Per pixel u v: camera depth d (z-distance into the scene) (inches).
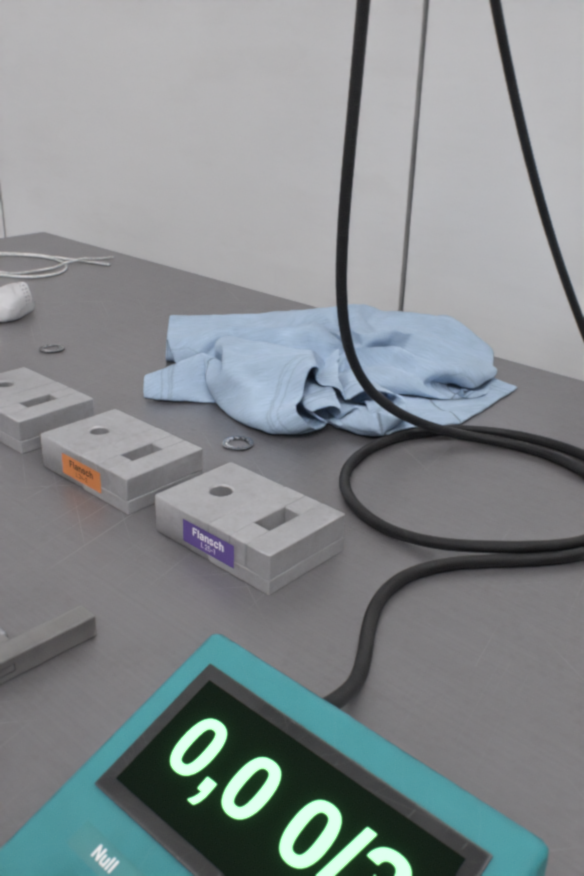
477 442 23.83
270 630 16.02
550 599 17.20
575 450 23.21
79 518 19.57
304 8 34.69
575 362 31.09
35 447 22.76
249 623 16.20
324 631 16.04
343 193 18.56
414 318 31.22
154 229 45.10
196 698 10.51
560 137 29.11
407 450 23.42
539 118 29.42
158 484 20.20
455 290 33.66
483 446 23.80
